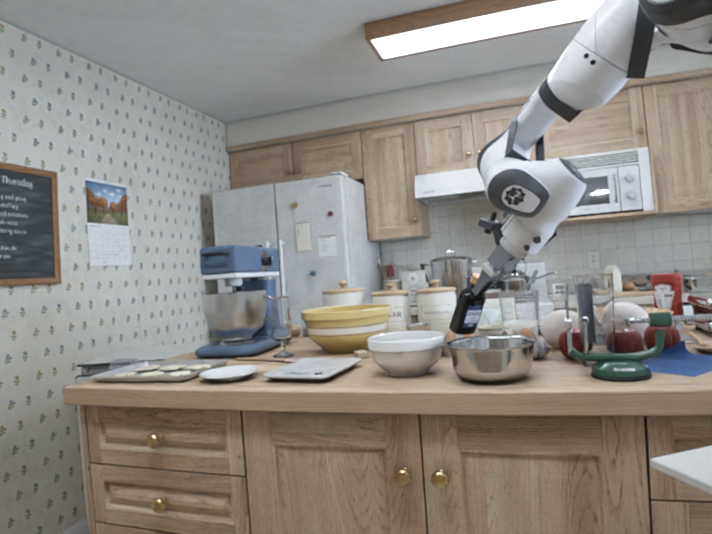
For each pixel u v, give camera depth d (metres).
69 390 1.212
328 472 1.021
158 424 1.159
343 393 0.983
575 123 2.949
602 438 0.856
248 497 1.088
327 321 1.403
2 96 2.027
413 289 3.375
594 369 0.929
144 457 1.170
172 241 3.024
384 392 0.957
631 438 0.841
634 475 0.839
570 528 0.873
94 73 2.519
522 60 2.909
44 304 2.155
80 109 2.420
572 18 2.263
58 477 2.141
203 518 1.120
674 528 0.818
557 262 3.282
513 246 0.977
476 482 0.930
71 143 2.356
